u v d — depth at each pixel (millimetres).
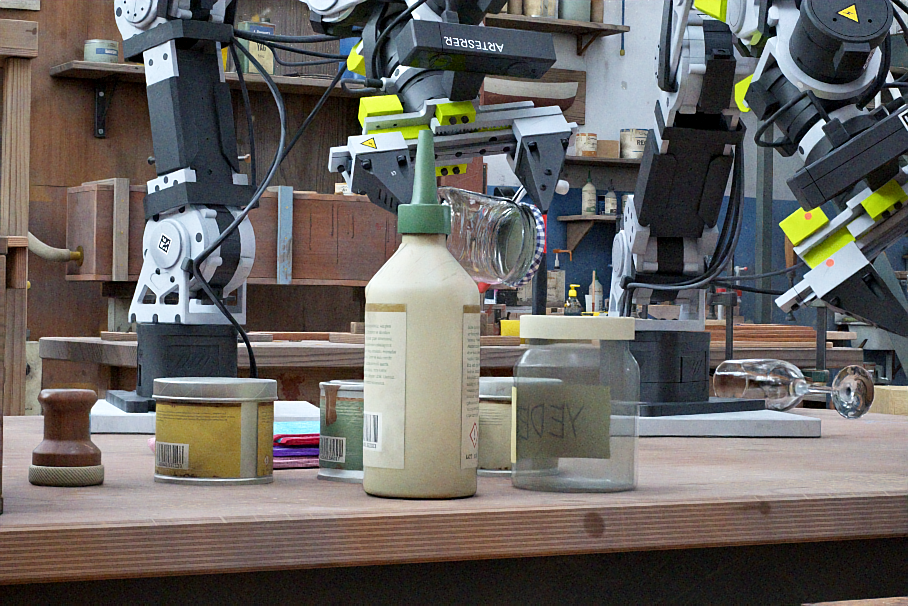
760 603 1300
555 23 10159
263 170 6377
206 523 1039
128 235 5553
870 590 1344
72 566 1005
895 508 1263
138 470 1324
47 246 5599
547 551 1139
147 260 1789
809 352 4094
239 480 1228
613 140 10398
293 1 6425
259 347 3508
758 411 1892
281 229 5774
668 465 1440
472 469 1170
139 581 1096
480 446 1323
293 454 1364
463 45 1509
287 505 1110
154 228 1794
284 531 1061
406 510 1098
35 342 5355
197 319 1769
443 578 1187
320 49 6472
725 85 1673
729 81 1672
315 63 1829
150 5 1789
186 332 1767
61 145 6058
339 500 1143
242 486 1221
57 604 1074
